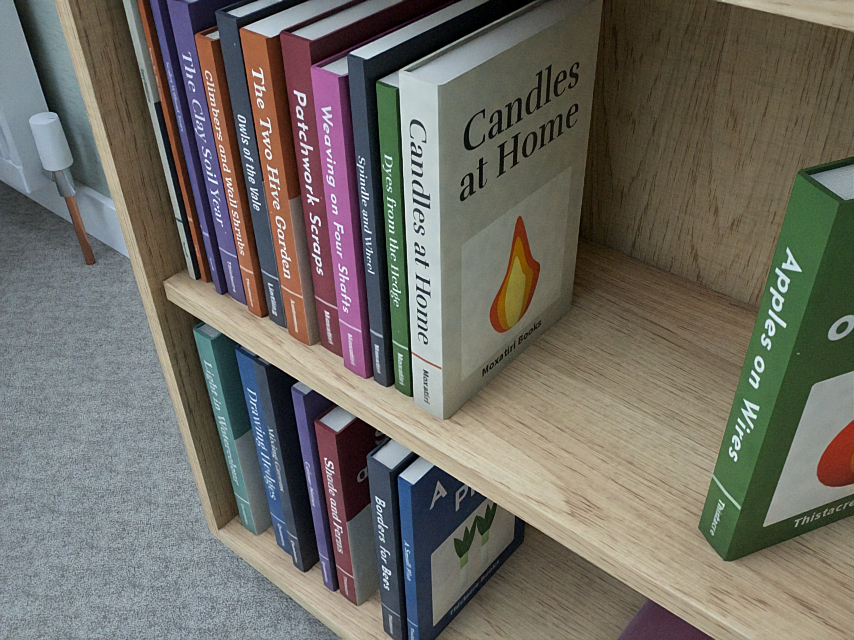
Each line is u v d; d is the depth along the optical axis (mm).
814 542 502
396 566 723
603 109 666
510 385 607
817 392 419
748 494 457
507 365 623
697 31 586
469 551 782
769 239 630
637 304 672
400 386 601
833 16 277
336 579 836
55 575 971
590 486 538
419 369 570
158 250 696
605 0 619
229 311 678
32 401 1184
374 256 539
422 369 568
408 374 588
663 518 518
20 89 1264
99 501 1049
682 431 570
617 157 680
